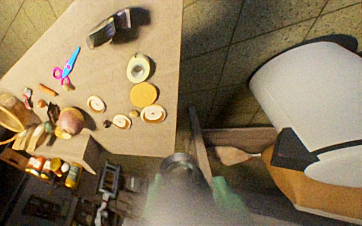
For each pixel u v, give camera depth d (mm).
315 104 494
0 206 2518
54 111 529
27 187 2607
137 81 286
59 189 3387
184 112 1156
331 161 433
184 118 1207
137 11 209
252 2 577
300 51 600
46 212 2951
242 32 657
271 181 1419
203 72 859
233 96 903
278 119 603
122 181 3095
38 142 661
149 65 256
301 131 512
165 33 217
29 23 1058
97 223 2080
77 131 460
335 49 536
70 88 415
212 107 1022
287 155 511
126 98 359
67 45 302
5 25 1161
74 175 583
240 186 1718
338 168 437
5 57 1498
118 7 214
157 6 195
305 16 554
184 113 1164
